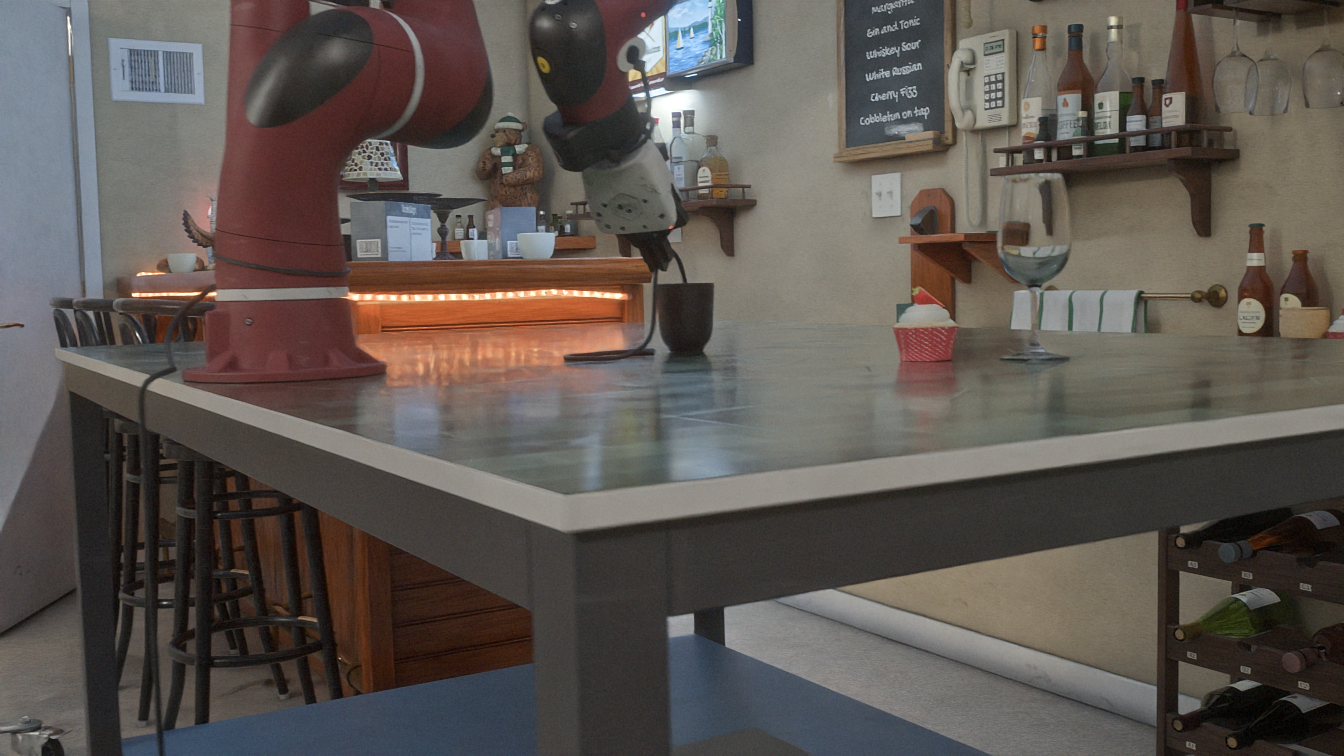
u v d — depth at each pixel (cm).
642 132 144.6
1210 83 271.7
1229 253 270.4
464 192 531.2
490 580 69.8
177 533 280.3
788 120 394.4
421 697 249.0
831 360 145.7
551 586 63.4
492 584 69.6
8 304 400.5
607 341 200.2
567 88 140.7
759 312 413.0
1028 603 323.7
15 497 401.7
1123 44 289.6
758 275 412.2
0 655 369.6
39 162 426.0
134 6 462.9
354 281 254.3
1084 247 302.3
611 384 119.8
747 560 66.1
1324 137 251.3
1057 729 292.1
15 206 407.2
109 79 460.0
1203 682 281.9
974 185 330.8
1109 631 302.8
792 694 246.0
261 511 265.2
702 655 272.6
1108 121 281.5
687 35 420.8
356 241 275.3
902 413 90.0
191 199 476.5
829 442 75.5
